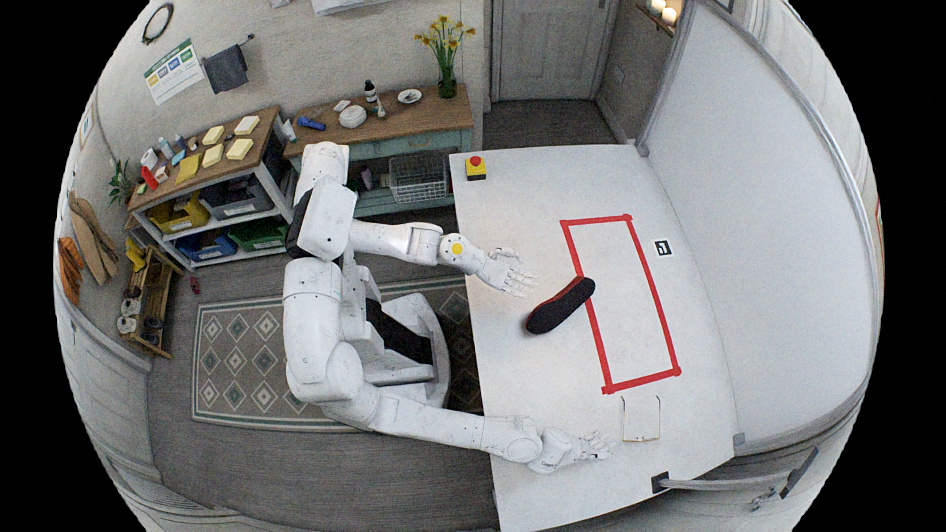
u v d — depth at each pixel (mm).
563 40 2182
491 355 1045
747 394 858
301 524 1345
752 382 838
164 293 1783
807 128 479
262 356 1766
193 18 845
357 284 799
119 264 1460
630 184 1333
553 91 2612
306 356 496
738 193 874
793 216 634
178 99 1237
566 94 2644
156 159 1433
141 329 1661
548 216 1262
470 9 1259
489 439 709
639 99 2022
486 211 1274
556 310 1042
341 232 545
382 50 1392
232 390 1665
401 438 1594
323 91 1528
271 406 1639
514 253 975
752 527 411
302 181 635
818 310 543
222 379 1690
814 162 493
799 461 571
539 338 1065
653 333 1057
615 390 982
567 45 2217
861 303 318
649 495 819
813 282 568
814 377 526
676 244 1206
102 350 1140
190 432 1516
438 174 2056
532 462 720
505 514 829
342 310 786
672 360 1012
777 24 586
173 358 1731
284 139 1665
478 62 1525
